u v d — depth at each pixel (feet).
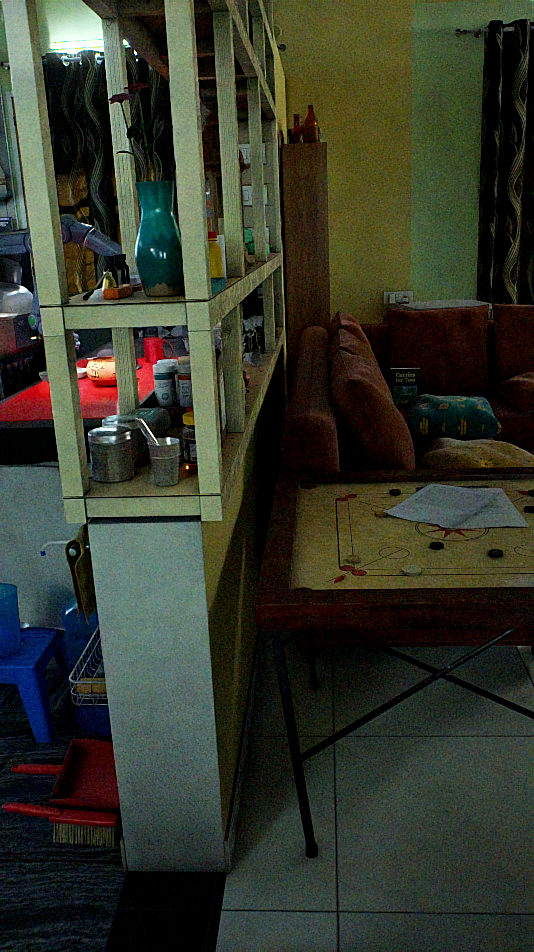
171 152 19.236
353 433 8.678
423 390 14.370
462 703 7.752
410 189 19.436
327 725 7.501
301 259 16.101
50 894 5.709
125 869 5.872
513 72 18.184
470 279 19.970
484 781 6.664
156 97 18.718
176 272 4.890
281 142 16.506
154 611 5.241
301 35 18.593
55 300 4.685
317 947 5.198
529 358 14.123
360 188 19.494
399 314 14.348
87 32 18.831
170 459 5.108
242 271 6.670
